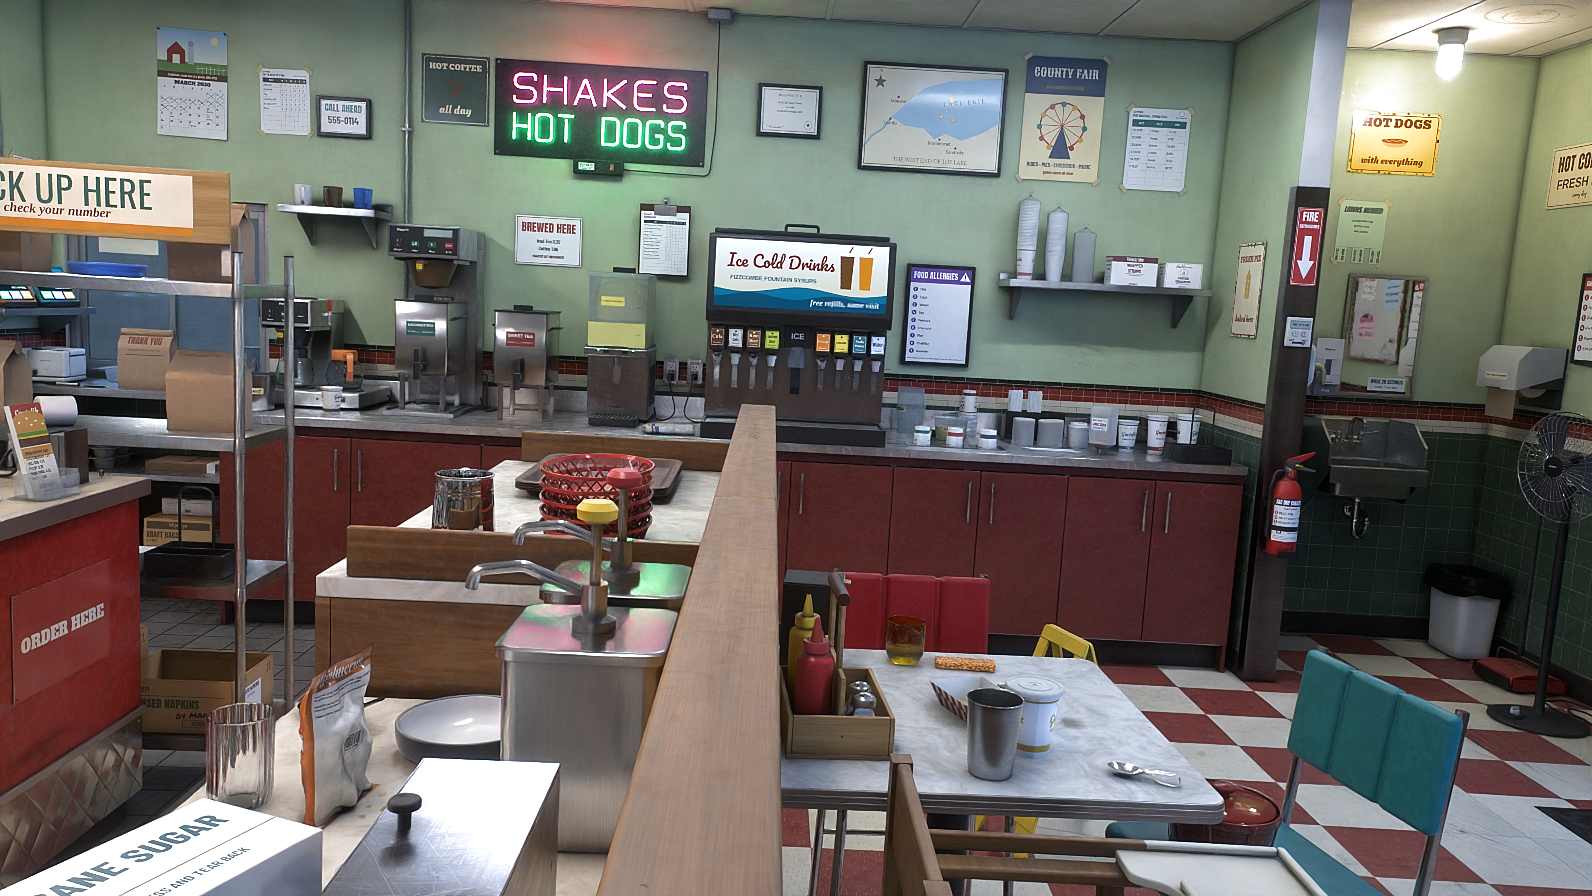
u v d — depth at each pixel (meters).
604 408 5.122
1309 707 2.296
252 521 4.760
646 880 0.505
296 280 5.357
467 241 5.009
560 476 1.724
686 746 0.654
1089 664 2.406
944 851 2.077
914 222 5.367
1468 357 5.489
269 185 5.301
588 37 5.238
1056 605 4.859
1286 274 4.621
